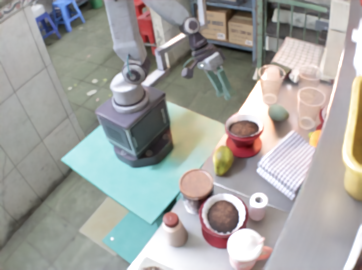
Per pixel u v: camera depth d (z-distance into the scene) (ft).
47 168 6.324
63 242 5.612
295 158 2.692
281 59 4.270
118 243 5.450
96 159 3.793
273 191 2.726
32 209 6.181
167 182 3.386
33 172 5.999
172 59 9.364
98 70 10.220
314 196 0.864
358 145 0.962
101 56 10.927
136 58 2.874
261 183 2.815
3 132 5.116
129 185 3.426
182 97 8.465
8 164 5.379
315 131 2.928
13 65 4.929
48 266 5.198
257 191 2.758
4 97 4.949
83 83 9.770
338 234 0.747
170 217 2.303
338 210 0.807
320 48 4.375
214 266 2.286
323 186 0.883
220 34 9.492
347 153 0.726
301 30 8.173
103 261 5.236
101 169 3.659
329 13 3.250
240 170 2.969
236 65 9.248
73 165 3.768
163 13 2.497
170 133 3.736
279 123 3.353
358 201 0.808
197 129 3.931
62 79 10.192
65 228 5.862
